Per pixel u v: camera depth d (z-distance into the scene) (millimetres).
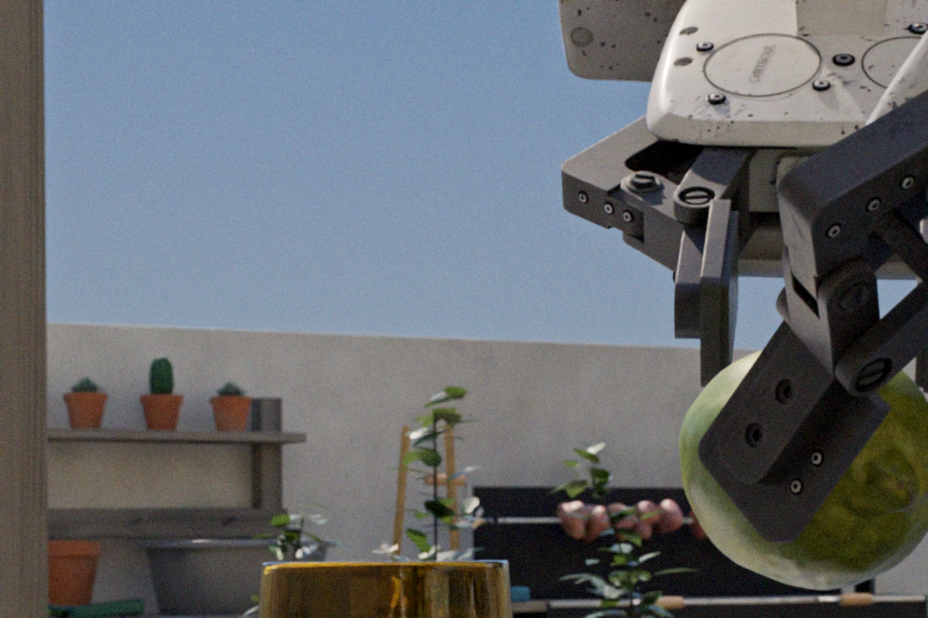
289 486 5905
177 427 5775
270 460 5811
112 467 5696
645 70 833
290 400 5913
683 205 687
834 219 523
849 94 711
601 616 5623
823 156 526
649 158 731
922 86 536
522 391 6216
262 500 5799
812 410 561
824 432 567
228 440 5647
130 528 5626
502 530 5860
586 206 720
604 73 836
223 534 5733
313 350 5946
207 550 5348
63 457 5642
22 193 2360
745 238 719
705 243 667
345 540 5971
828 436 566
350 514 5979
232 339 5847
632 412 6368
